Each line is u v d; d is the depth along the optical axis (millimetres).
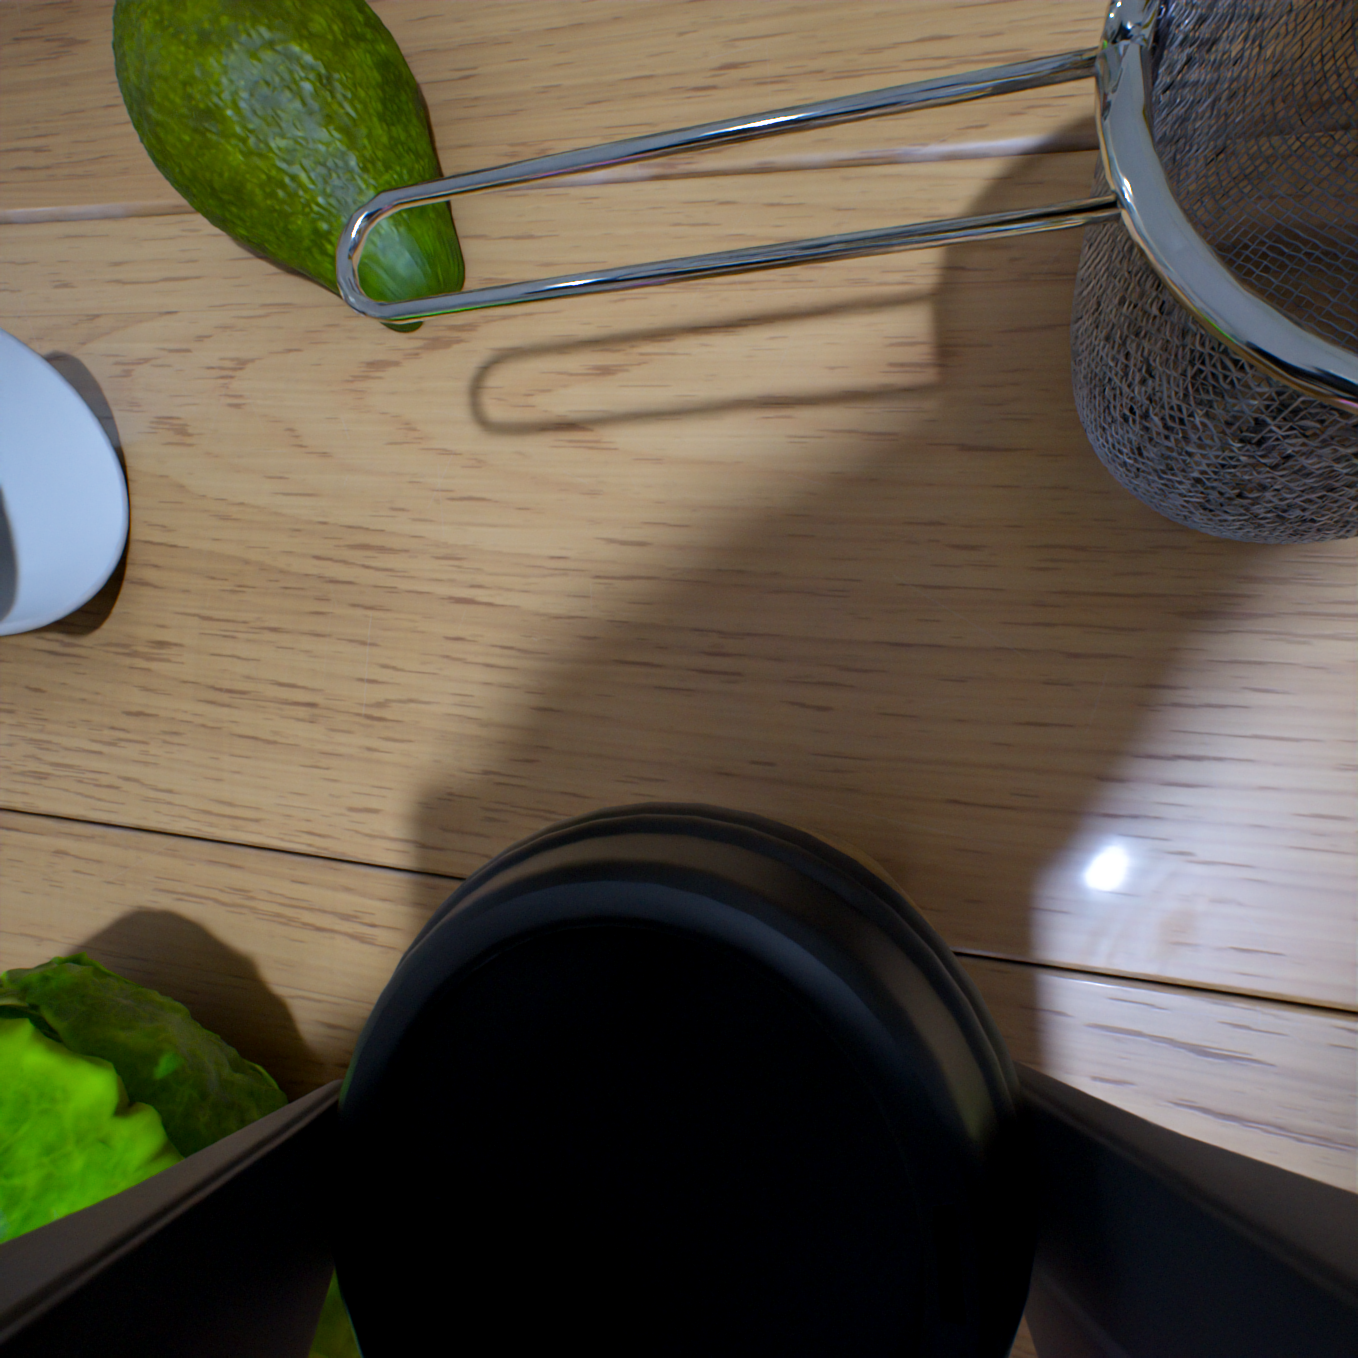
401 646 200
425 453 205
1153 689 161
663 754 182
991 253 178
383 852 195
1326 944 150
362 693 201
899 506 176
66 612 204
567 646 190
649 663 185
